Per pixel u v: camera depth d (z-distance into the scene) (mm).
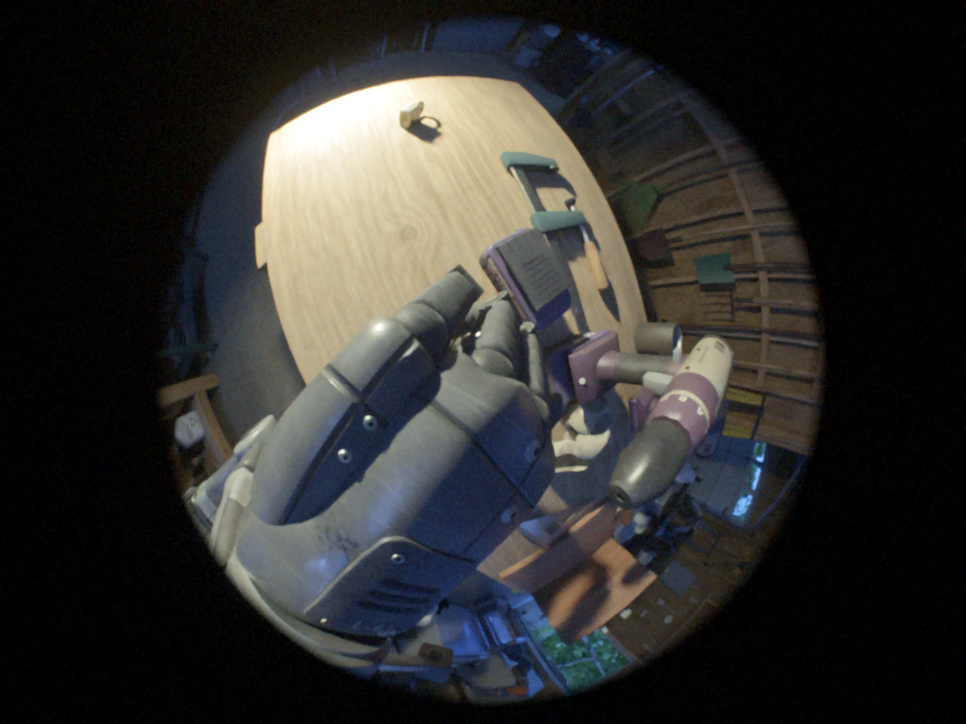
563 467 323
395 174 196
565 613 304
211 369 442
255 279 569
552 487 353
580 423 288
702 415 86
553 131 266
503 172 248
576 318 321
